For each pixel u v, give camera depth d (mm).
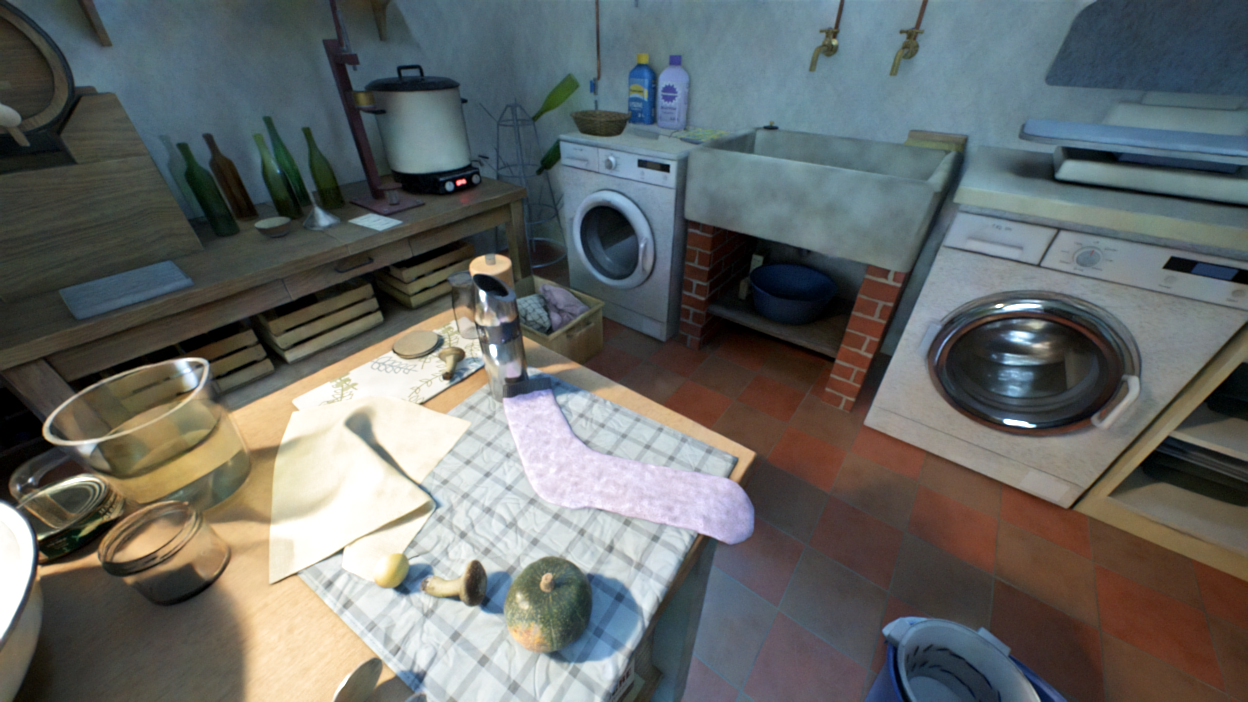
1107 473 1294
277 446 558
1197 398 1078
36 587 333
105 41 1409
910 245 1310
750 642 1094
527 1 2354
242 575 427
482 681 358
